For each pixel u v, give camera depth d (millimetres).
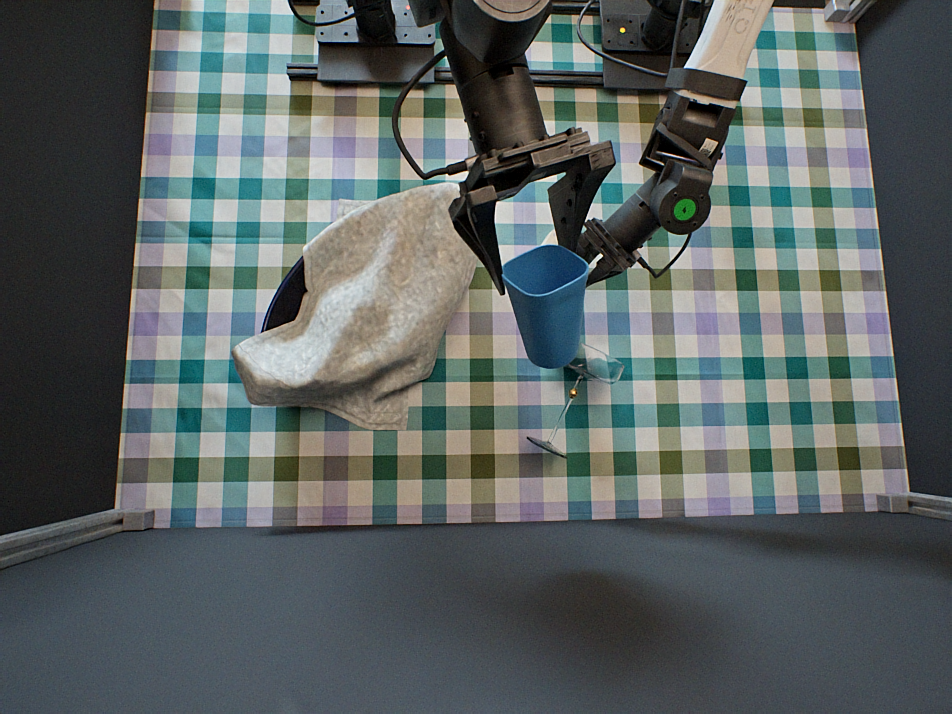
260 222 800
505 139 350
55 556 570
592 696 262
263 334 694
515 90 345
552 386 792
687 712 246
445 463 767
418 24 367
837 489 796
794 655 304
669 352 809
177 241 788
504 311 803
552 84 851
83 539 631
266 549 595
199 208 797
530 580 465
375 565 522
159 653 318
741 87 526
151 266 781
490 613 383
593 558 540
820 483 795
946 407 741
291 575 488
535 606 396
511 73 346
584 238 622
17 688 276
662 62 848
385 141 829
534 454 776
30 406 588
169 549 598
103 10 716
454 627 356
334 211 809
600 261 618
